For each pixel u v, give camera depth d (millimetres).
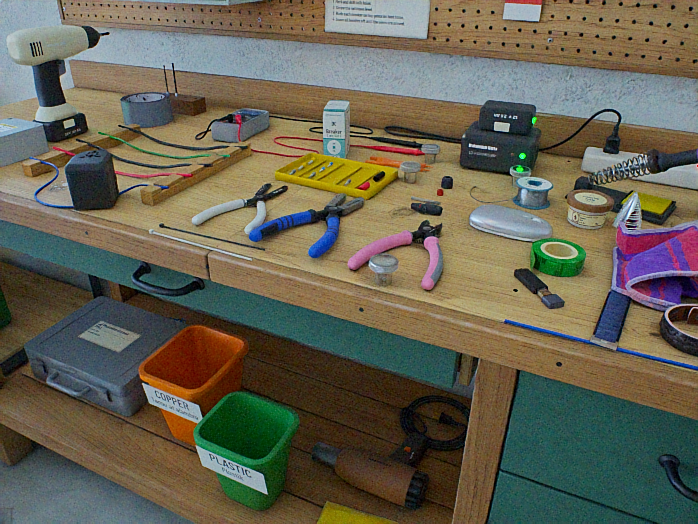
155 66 1354
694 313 559
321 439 1254
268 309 758
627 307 580
